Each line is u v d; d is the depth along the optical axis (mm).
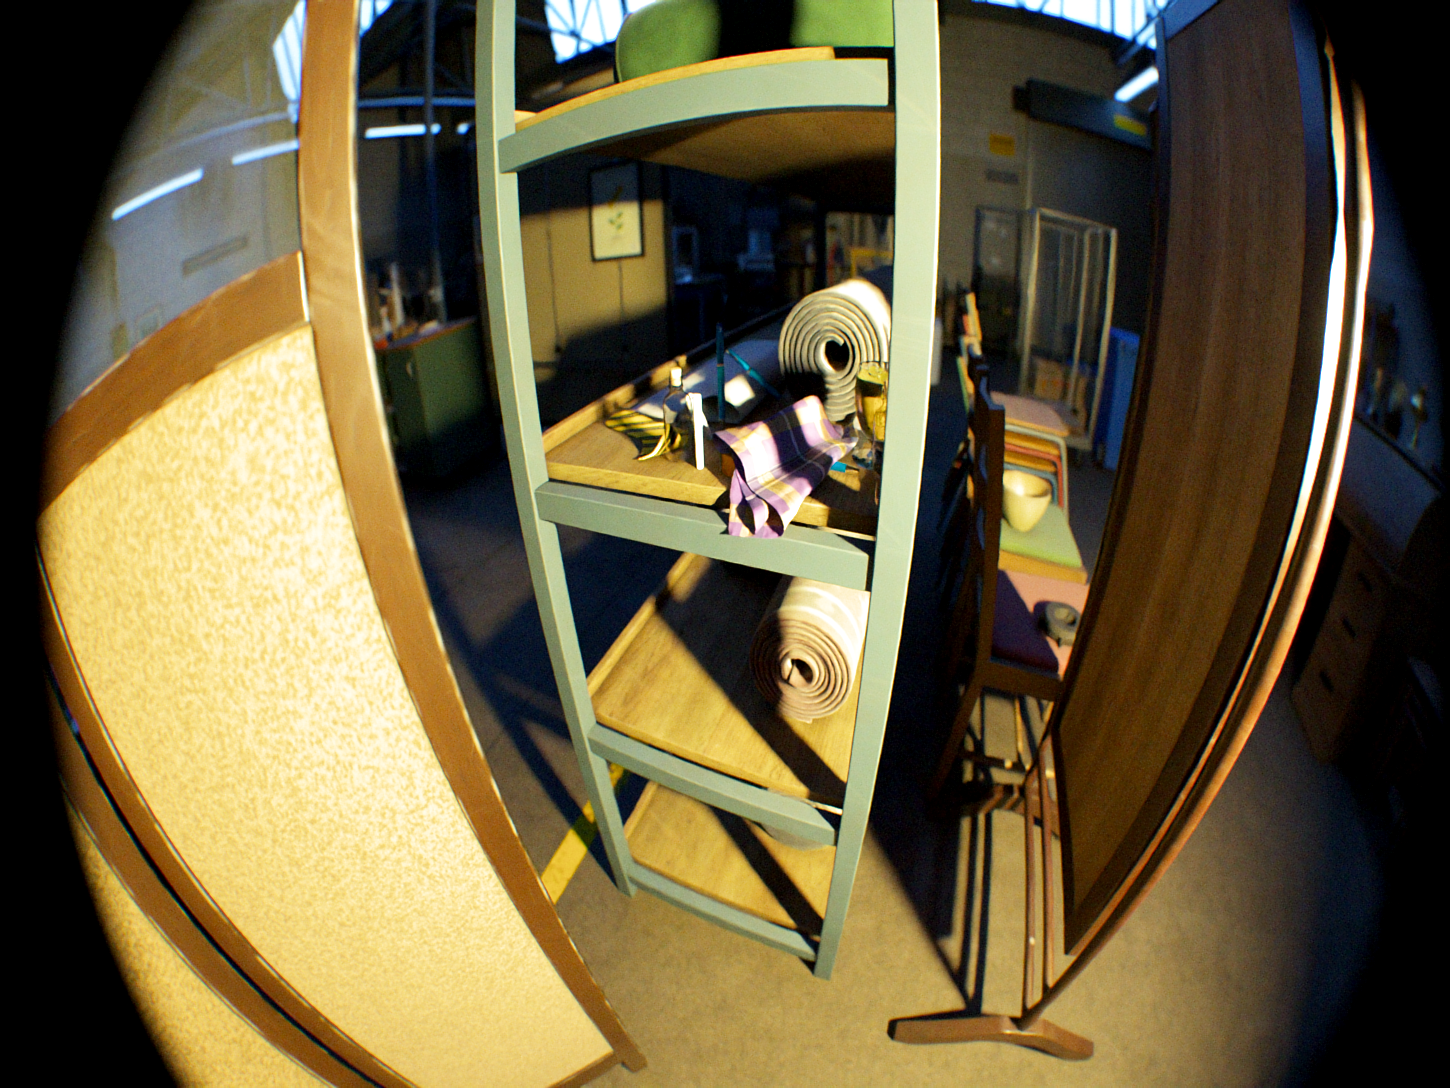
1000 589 1242
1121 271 5411
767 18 439
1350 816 699
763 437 596
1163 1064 558
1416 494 493
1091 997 769
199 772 192
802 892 1002
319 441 229
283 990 257
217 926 198
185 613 175
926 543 2393
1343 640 912
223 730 208
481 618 1981
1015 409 1866
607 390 2867
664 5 474
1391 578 612
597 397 2913
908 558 496
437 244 3125
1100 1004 747
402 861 344
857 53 353
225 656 205
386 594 283
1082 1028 719
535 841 1206
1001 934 961
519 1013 504
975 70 5169
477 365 3147
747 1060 804
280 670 240
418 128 5493
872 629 544
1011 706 1544
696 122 418
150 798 150
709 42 474
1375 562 721
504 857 413
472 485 3114
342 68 153
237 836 222
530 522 688
